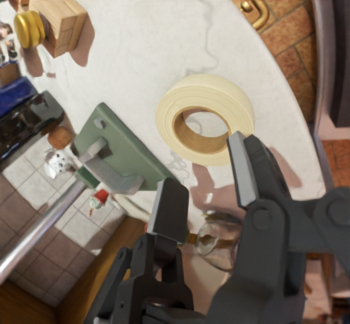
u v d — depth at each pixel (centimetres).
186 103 10.3
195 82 9.4
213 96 8.9
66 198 26.7
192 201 22.0
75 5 11.3
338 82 41.6
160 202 8.2
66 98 23.7
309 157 8.7
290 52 62.1
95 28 12.8
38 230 21.5
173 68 11.4
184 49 10.1
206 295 32.9
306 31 51.6
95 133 21.7
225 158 11.2
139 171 21.5
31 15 9.6
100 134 21.0
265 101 8.9
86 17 12.3
